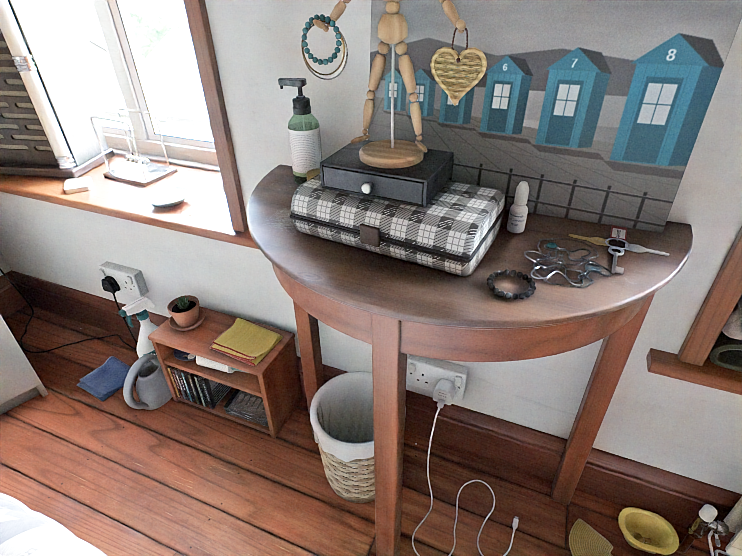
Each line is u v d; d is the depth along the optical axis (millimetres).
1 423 1350
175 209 1241
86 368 1523
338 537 1064
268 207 811
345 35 802
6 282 1729
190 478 1192
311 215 676
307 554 1035
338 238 675
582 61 653
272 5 825
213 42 910
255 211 799
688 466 1000
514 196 769
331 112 889
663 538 1030
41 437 1307
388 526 903
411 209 617
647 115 650
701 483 1004
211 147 1456
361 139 662
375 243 634
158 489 1169
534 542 1048
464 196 646
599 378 887
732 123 657
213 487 1171
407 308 569
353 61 820
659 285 602
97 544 1065
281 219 772
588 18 630
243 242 1111
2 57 1281
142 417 1354
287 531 1077
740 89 634
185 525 1094
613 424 1019
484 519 1091
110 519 1112
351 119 880
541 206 759
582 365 969
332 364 1297
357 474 1038
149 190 1347
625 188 700
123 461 1238
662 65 620
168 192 1311
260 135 982
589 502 1122
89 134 1474
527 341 607
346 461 991
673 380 905
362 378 1139
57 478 1202
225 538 1067
